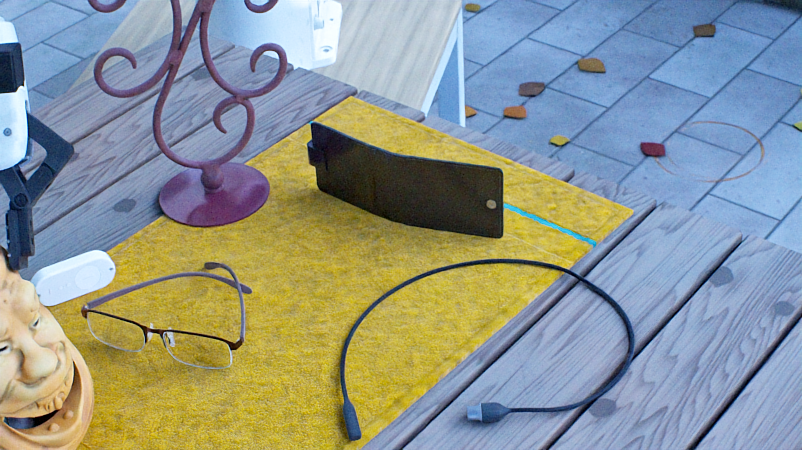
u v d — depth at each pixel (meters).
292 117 1.381
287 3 1.649
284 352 1.093
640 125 2.710
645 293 1.138
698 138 2.665
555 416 1.028
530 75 2.881
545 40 2.998
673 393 1.042
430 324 1.113
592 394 1.049
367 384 1.059
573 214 1.223
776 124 2.695
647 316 1.115
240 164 1.305
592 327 1.107
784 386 1.041
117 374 1.079
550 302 1.139
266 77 1.447
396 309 1.129
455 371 1.073
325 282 1.161
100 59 1.168
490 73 2.894
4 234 1.243
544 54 2.949
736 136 2.666
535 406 1.038
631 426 1.016
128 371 1.081
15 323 0.911
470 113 2.761
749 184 2.535
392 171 1.193
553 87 2.838
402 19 1.797
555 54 2.947
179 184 1.277
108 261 1.155
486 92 2.833
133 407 1.048
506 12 3.109
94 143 1.360
